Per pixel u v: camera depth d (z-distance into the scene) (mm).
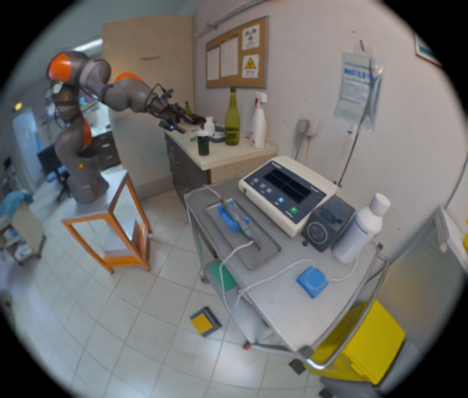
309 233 352
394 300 311
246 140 820
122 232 749
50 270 789
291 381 428
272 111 687
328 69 354
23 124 1088
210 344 673
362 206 451
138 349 568
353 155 430
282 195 420
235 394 393
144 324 720
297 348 175
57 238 1113
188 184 1000
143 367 472
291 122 620
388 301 340
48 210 1458
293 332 202
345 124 411
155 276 1021
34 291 514
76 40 555
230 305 690
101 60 285
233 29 567
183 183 1147
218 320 805
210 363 569
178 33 841
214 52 818
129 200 1711
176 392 372
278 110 653
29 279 567
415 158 220
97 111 2117
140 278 990
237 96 860
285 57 467
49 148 1161
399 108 210
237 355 617
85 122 509
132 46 725
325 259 322
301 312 231
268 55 528
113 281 924
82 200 641
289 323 217
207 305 884
